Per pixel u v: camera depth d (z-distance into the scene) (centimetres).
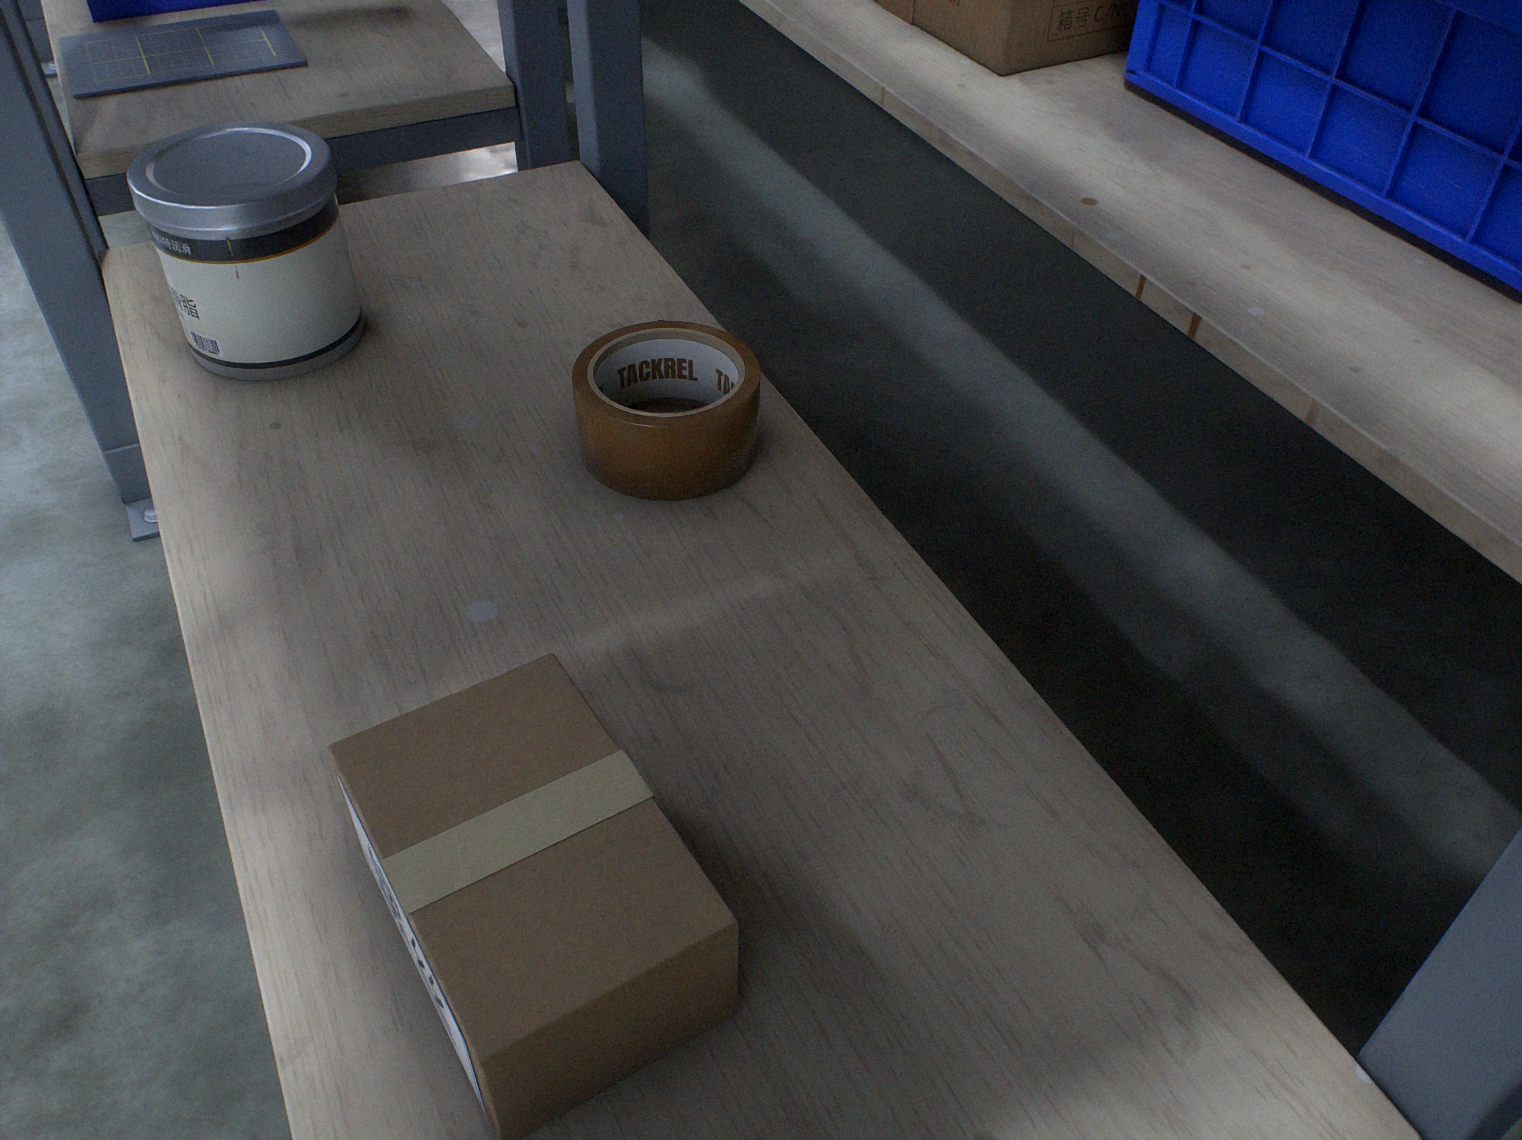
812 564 61.9
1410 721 78.8
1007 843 50.1
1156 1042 44.1
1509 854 35.6
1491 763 76.5
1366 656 82.9
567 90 148.2
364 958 46.0
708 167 134.0
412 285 80.6
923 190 130.9
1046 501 94.1
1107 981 45.8
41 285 80.0
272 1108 60.0
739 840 50.0
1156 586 87.5
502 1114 39.6
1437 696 80.4
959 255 121.1
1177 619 85.1
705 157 135.8
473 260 83.1
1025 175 93.6
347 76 104.9
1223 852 71.5
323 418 70.1
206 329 70.6
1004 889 48.5
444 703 47.1
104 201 96.2
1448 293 82.0
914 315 113.0
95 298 81.9
